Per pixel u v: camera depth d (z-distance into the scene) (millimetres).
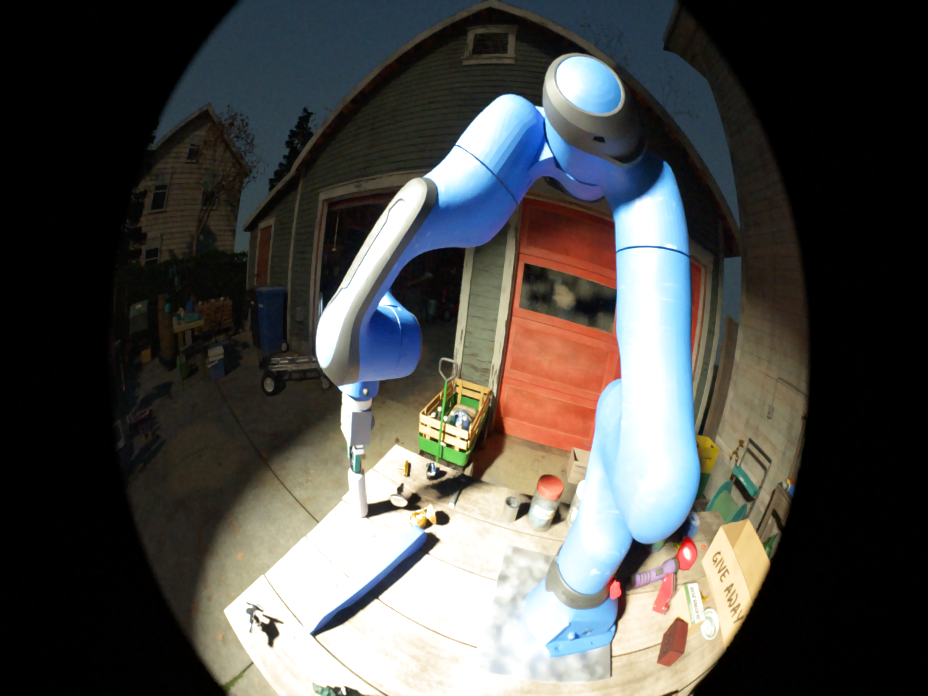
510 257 2230
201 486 764
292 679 102
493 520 562
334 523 443
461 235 268
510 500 585
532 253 2281
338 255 4355
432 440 1821
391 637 258
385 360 329
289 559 307
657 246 164
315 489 1398
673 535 406
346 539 418
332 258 4229
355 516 484
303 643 175
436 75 2114
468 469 1751
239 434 1463
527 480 1980
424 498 599
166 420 830
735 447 1004
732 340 1274
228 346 2998
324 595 281
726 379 1363
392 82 2297
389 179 2500
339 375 282
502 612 324
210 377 1937
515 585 380
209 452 1060
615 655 186
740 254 1003
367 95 2433
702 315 1568
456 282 9693
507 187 245
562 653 222
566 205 2048
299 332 3451
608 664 169
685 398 148
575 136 161
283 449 1603
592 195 252
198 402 1420
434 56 2048
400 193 244
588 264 2105
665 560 341
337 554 375
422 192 231
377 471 654
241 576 546
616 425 230
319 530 408
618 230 213
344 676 160
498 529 535
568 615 237
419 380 3683
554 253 2211
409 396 3132
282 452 1567
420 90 2212
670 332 163
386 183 2520
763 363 661
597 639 225
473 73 1976
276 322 3219
